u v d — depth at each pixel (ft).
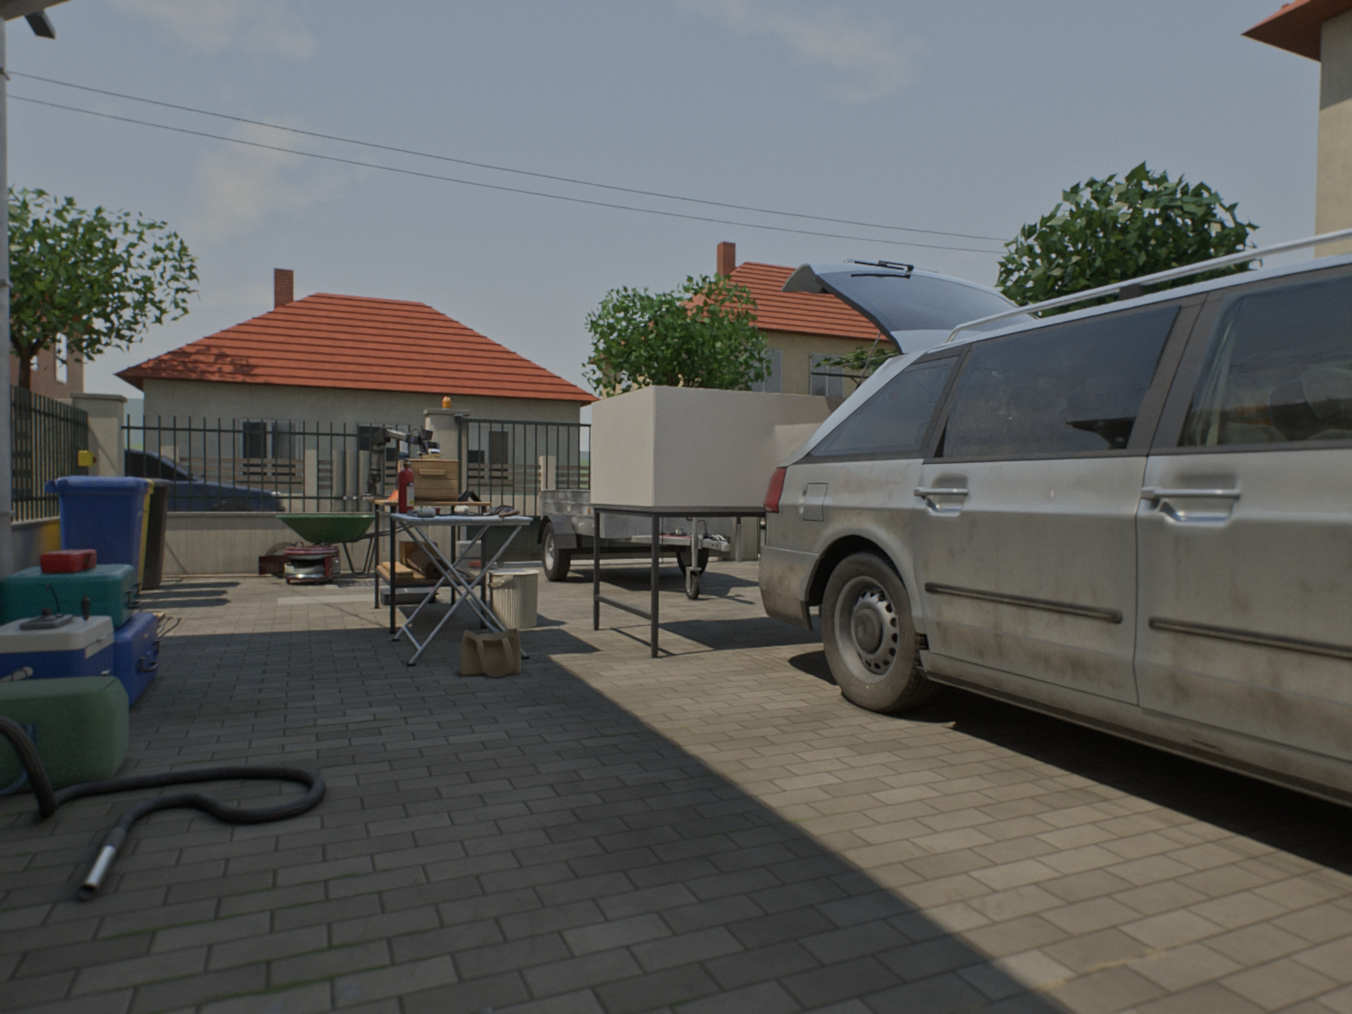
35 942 5.174
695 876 6.152
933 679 9.808
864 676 11.044
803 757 8.940
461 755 8.890
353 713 10.501
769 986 4.792
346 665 13.334
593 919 5.520
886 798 7.764
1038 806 7.603
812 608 20.444
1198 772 8.586
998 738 9.710
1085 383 13.486
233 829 6.910
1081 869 6.332
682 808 7.468
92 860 6.313
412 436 18.634
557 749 9.129
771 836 6.880
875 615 10.795
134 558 19.200
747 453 14.713
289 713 10.471
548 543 26.415
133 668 10.557
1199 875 6.252
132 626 11.050
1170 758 9.035
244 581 25.015
